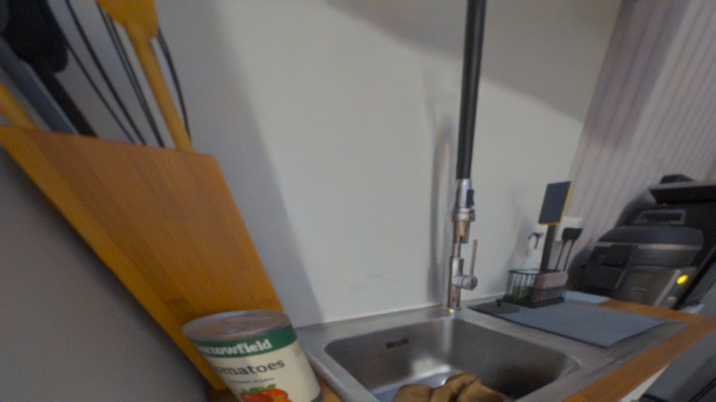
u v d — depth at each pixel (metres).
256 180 0.339
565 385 0.314
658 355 0.405
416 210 0.483
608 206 0.866
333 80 0.325
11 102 0.142
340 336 0.440
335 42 0.308
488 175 0.525
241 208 0.346
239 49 0.273
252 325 0.201
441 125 0.423
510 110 0.473
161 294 0.217
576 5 0.432
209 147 0.301
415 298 0.605
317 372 0.327
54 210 0.196
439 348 0.597
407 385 0.561
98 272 0.207
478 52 0.245
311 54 0.303
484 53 0.399
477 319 0.544
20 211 0.152
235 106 0.294
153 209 0.188
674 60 0.645
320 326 0.478
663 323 0.551
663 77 0.664
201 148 0.298
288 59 0.296
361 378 0.511
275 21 0.276
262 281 0.255
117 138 0.264
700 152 1.006
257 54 0.282
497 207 0.585
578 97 0.537
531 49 0.433
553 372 0.431
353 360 0.477
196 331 0.187
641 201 0.956
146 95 0.259
